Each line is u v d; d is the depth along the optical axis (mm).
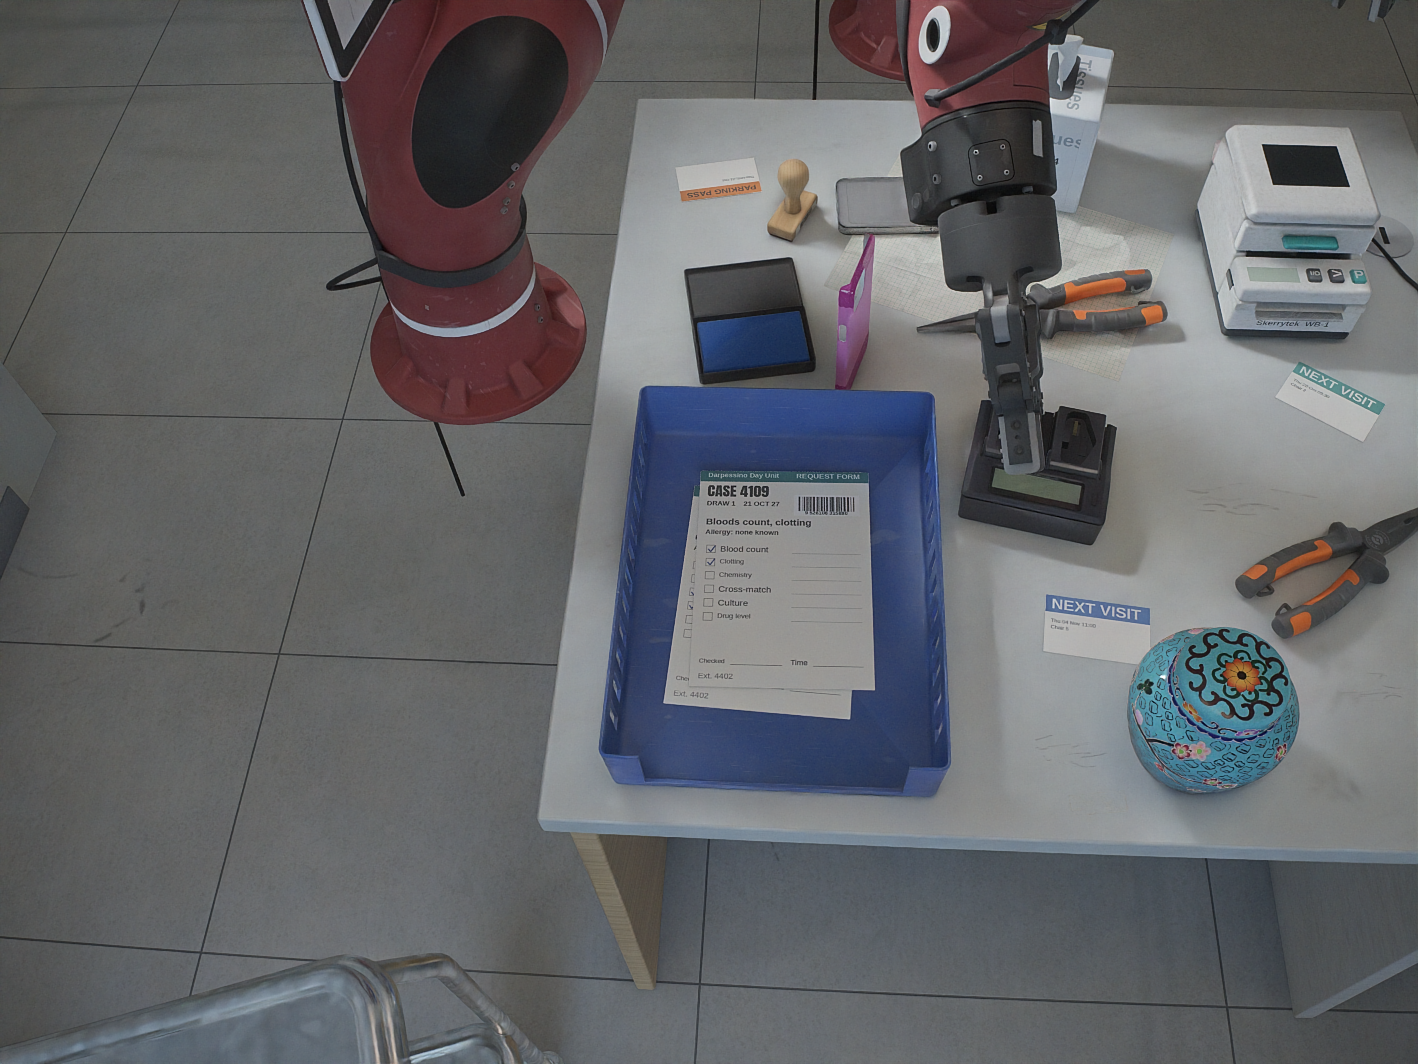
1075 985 1562
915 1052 1528
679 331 1189
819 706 969
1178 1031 1525
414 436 2079
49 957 1632
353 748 1780
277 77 2618
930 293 1201
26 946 1641
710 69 2565
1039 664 985
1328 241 1088
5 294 2307
